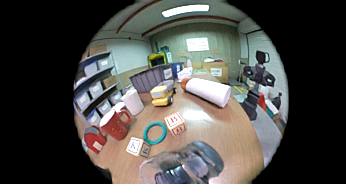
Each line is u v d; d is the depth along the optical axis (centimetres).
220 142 10.7
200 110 20.8
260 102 64.3
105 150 7.3
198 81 24.2
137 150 8.2
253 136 7.7
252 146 6.0
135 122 20.2
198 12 66.1
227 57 199.2
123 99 18.9
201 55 228.2
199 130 14.8
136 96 23.0
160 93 22.4
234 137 10.3
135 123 19.7
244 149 6.7
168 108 24.7
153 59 234.7
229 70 230.0
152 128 17.4
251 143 6.7
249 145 6.7
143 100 35.2
